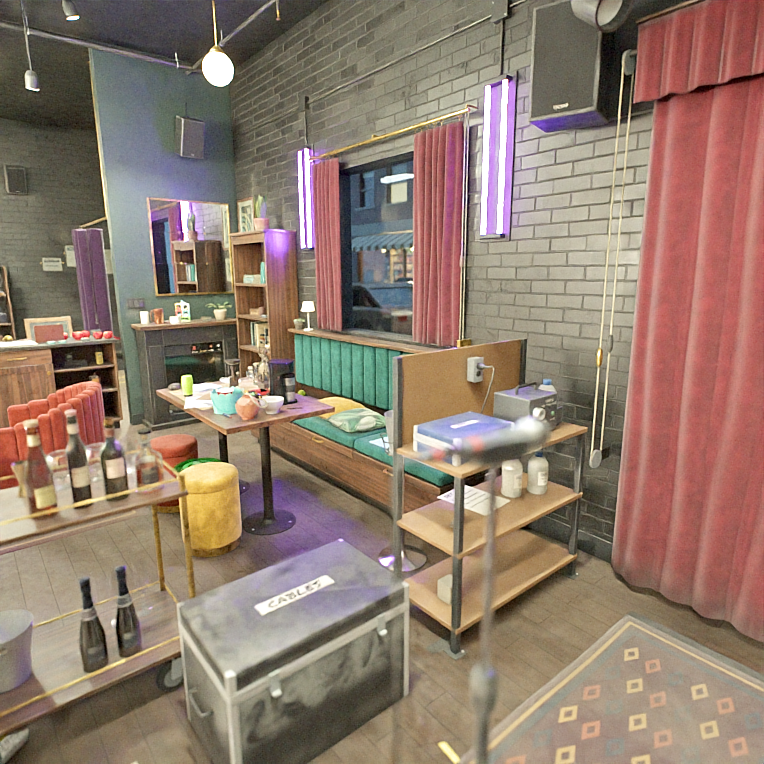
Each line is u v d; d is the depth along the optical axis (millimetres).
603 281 2621
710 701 1901
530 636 2250
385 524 3251
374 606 1760
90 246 6237
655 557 2451
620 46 2360
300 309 4963
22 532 1557
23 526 1594
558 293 2825
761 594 2096
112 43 4722
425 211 3353
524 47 2784
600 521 2815
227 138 5532
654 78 2097
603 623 2329
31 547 3014
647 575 2483
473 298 3292
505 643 2210
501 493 2600
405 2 3398
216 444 4778
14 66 5229
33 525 1600
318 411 3082
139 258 5173
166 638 1984
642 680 2000
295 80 4505
